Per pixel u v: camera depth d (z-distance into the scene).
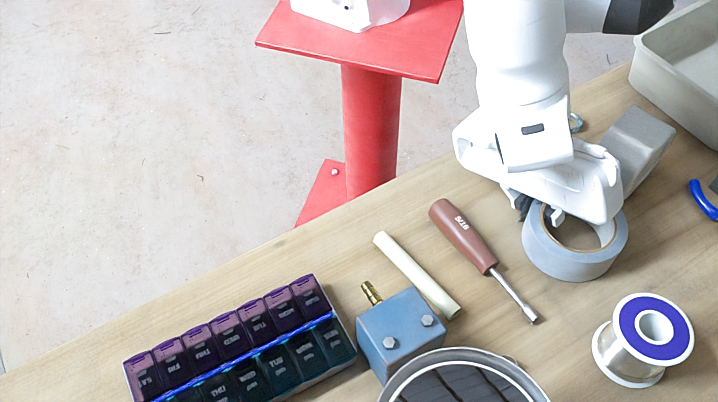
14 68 2.222
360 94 1.222
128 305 1.661
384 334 0.566
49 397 0.612
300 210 1.835
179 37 2.307
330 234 0.719
